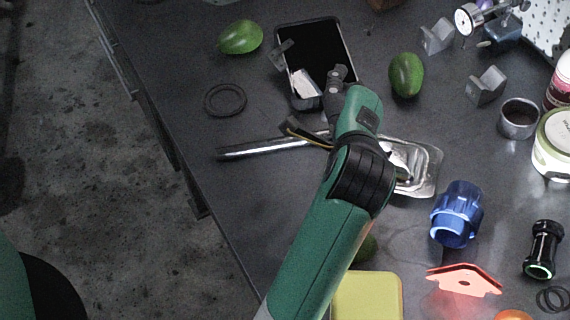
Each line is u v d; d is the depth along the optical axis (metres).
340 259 0.745
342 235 0.731
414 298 1.018
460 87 1.265
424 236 1.081
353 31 1.377
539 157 1.114
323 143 0.808
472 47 1.326
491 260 1.047
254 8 1.441
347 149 0.741
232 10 1.442
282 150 1.205
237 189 1.161
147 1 1.465
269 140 1.190
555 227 1.021
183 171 2.002
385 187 0.717
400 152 1.122
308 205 1.132
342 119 0.858
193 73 1.337
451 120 1.219
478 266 1.043
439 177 1.147
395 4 1.410
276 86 1.300
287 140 1.188
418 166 1.125
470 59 1.307
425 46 1.312
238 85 1.300
